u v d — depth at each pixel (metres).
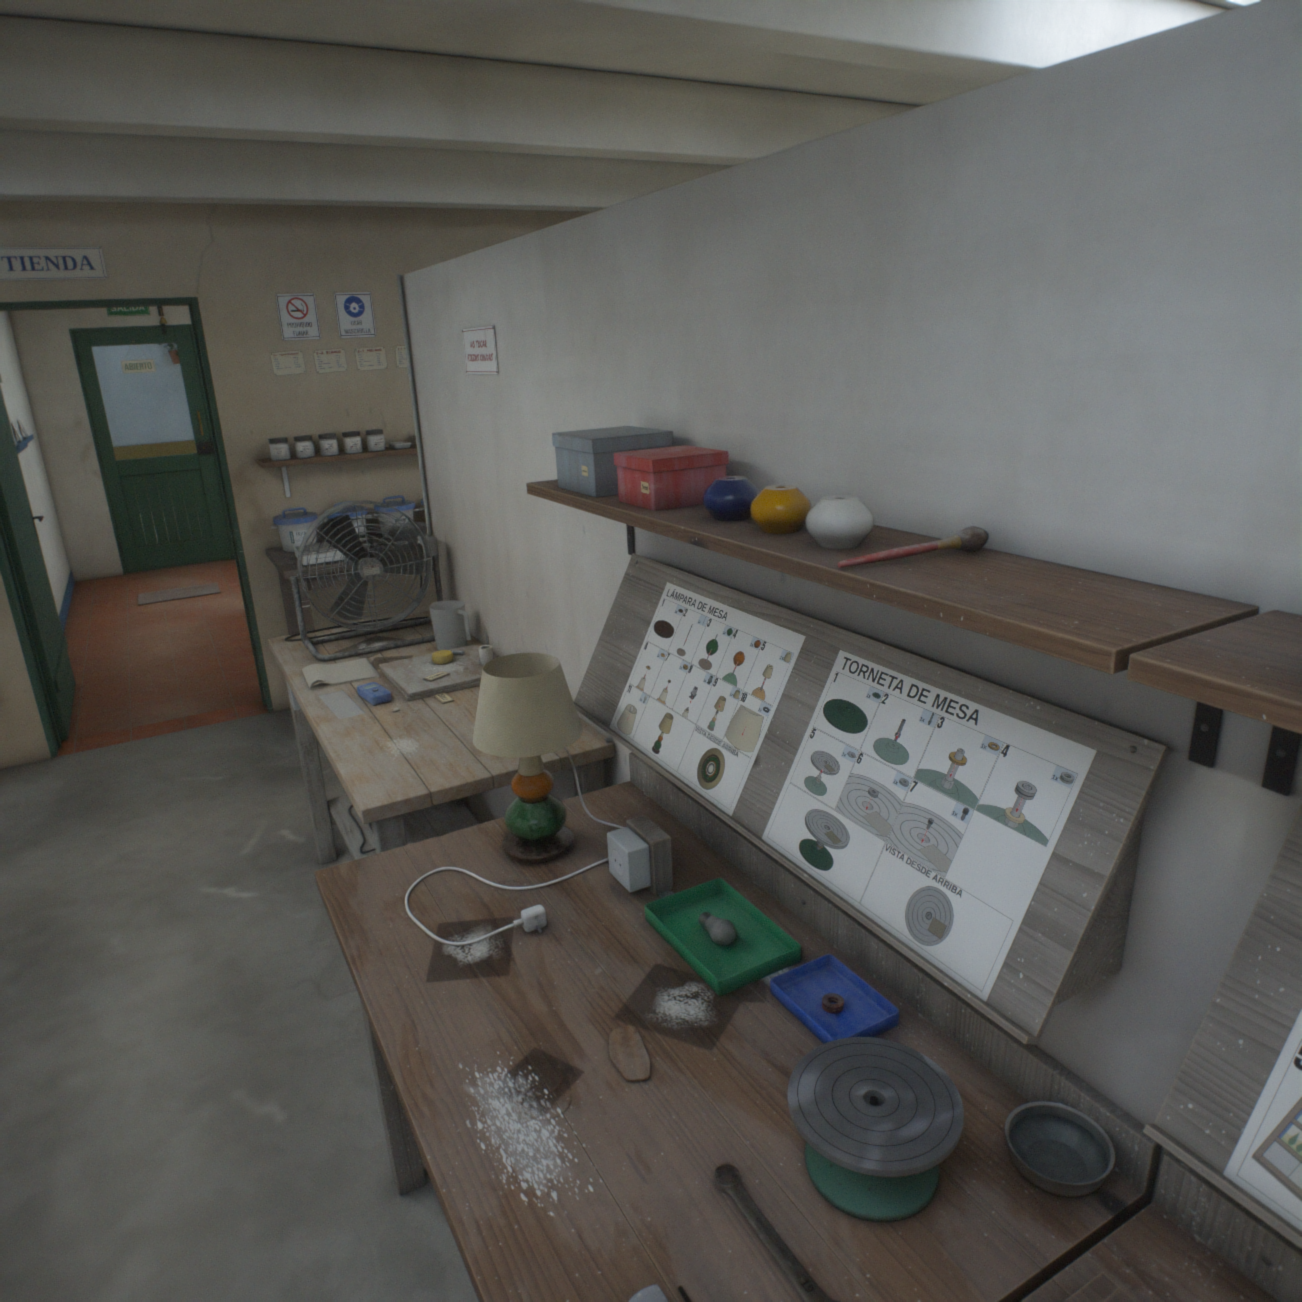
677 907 1.614
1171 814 0.947
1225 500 0.838
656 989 1.416
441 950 1.531
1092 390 0.934
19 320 7.319
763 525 1.218
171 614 6.778
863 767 1.230
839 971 1.425
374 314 4.550
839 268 1.220
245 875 3.281
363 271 4.473
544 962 1.490
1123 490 0.926
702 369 1.555
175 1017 2.575
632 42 2.424
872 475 1.243
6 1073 2.386
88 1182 2.053
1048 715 1.035
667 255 1.581
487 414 2.527
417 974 1.474
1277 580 0.811
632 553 1.903
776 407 1.398
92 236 3.907
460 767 2.088
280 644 3.052
